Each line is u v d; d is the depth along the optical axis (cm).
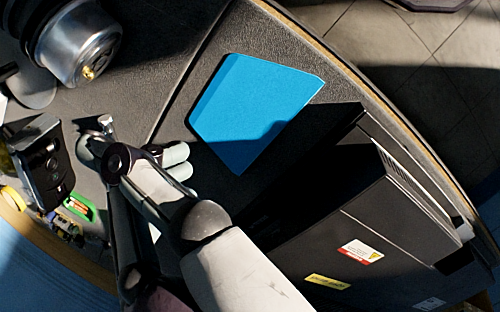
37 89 26.3
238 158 29.3
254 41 21.7
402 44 86.6
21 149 23.6
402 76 94.2
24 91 26.6
